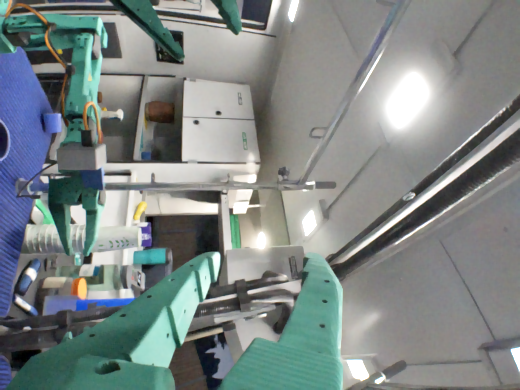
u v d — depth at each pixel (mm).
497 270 460
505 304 453
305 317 76
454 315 562
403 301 701
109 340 68
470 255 506
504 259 445
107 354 62
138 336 70
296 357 51
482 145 267
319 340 68
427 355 652
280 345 55
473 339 525
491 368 465
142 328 73
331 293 85
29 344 495
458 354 564
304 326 73
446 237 550
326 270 97
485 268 481
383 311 784
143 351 69
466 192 290
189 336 2118
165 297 86
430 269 603
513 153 236
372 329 850
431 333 630
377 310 809
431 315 622
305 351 53
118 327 73
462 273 529
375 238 459
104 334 70
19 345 490
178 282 94
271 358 50
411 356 707
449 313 573
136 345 67
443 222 524
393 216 403
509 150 238
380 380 560
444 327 592
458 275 535
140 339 69
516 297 432
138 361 66
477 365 511
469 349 536
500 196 432
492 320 480
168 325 83
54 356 58
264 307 764
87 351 63
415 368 686
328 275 94
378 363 829
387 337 788
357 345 949
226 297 659
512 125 244
